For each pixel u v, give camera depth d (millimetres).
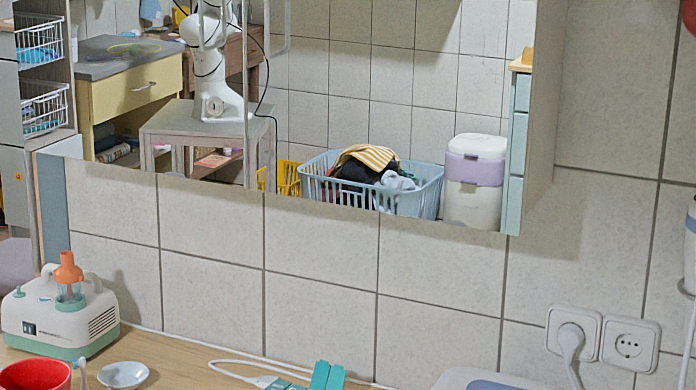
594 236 1509
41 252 2014
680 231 1456
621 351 1541
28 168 1899
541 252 1550
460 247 1601
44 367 1594
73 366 1637
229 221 1763
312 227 1700
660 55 1396
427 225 1613
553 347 1573
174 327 1882
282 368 1771
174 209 1803
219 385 1715
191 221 1796
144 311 1899
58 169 1878
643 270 1494
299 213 1702
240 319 1816
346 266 1695
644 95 1420
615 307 1528
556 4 1362
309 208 1691
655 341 1505
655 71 1405
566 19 1433
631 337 1528
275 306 1776
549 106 1417
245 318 1810
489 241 1579
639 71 1414
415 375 1703
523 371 1621
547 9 1322
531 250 1555
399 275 1660
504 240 1568
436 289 1640
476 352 1644
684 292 1382
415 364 1697
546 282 1561
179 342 1850
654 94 1415
